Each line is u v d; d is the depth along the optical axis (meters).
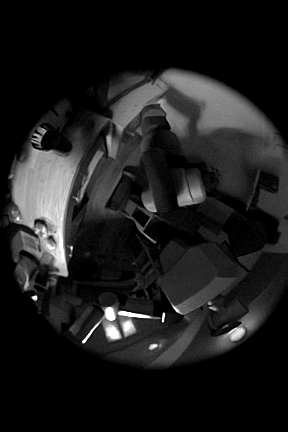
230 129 0.232
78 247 1.111
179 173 0.111
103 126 0.155
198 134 0.461
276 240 0.345
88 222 1.050
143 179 1.180
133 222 1.467
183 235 0.306
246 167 0.397
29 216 0.114
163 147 0.103
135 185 1.011
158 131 0.098
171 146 0.103
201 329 0.789
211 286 0.130
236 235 0.158
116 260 1.722
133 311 0.193
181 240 0.285
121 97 0.105
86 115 0.094
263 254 1.155
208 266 0.157
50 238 0.210
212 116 0.226
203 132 0.410
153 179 0.099
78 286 1.026
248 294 0.705
